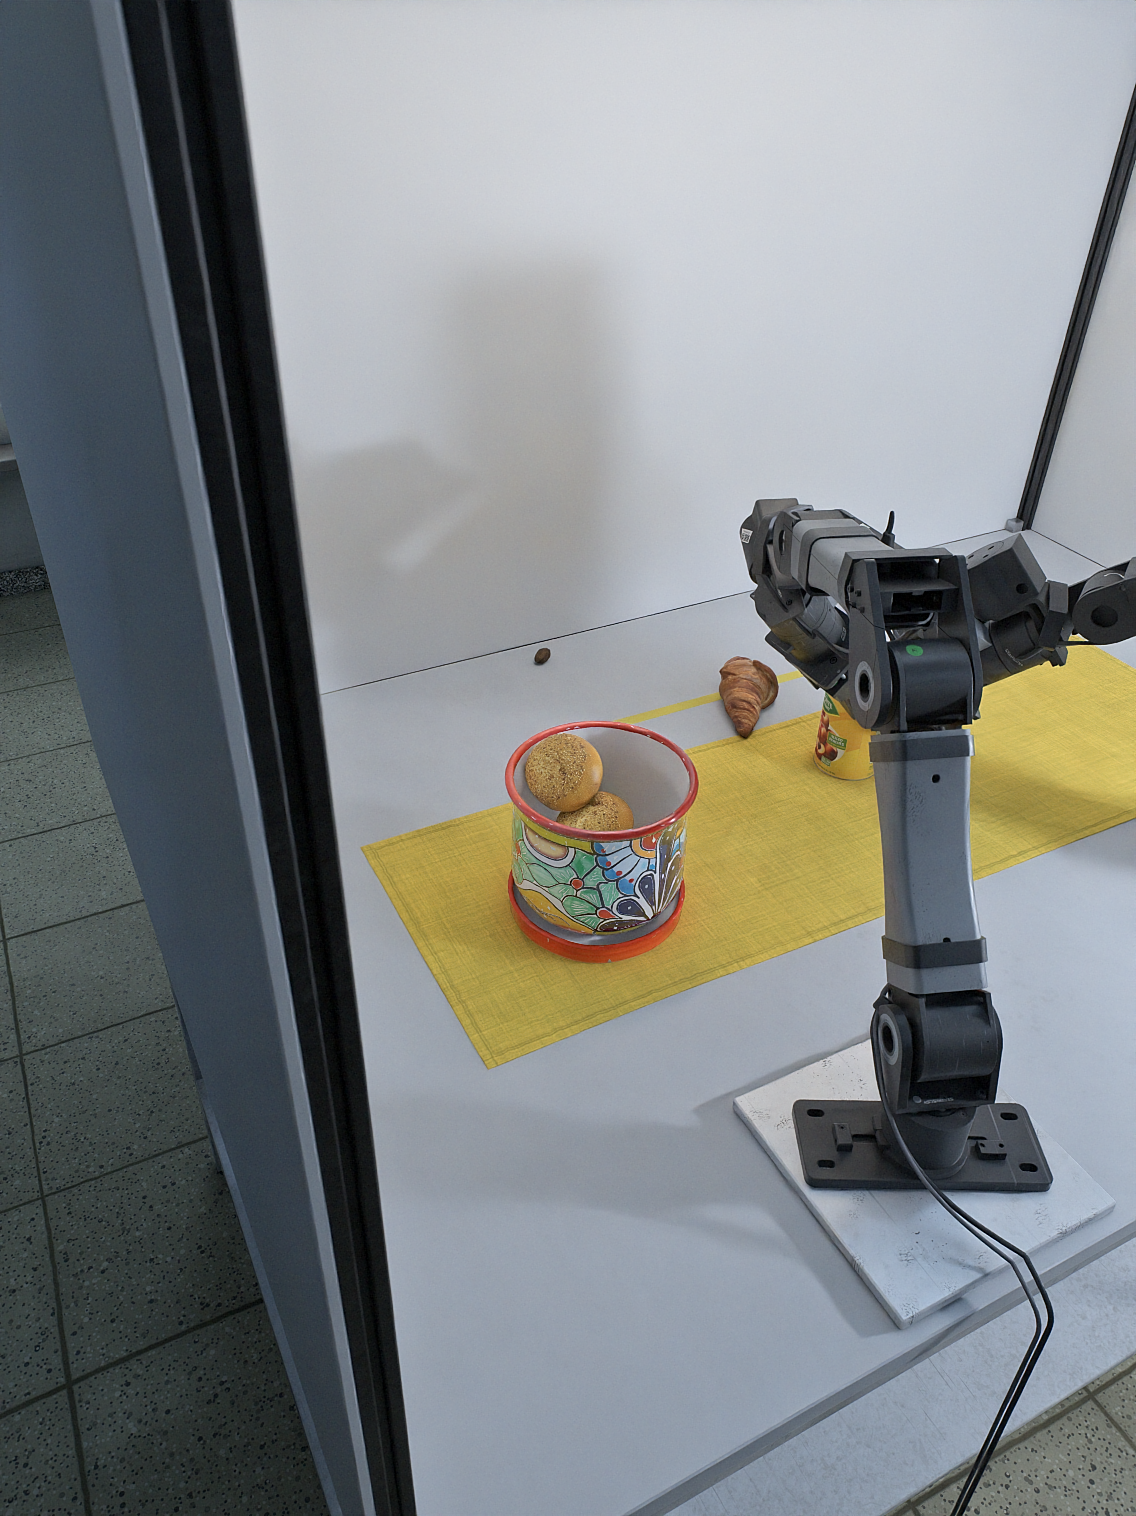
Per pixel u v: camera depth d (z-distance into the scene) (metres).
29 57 0.289
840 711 1.298
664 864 1.061
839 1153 0.911
